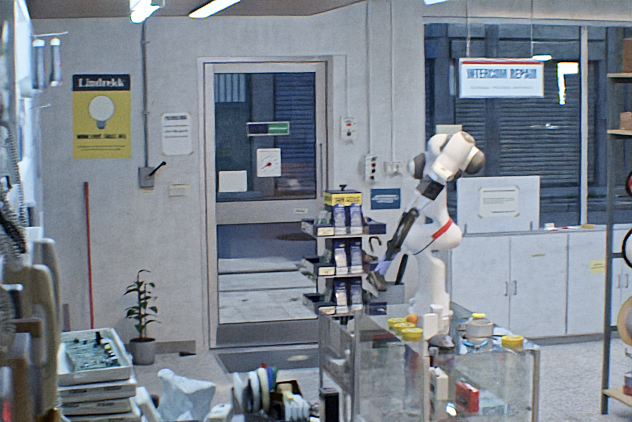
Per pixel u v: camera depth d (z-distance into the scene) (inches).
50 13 195.74
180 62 322.55
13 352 43.20
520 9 344.40
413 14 336.79
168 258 327.64
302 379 299.75
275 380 104.36
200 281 330.49
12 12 84.09
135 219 324.29
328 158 335.51
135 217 324.23
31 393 42.52
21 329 48.07
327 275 239.14
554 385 288.91
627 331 258.21
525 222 331.21
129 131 321.23
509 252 327.20
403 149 340.41
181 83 323.25
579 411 264.71
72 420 92.49
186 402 101.82
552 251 330.34
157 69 321.26
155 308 314.75
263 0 179.73
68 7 183.36
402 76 338.00
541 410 266.61
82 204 320.35
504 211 329.30
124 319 326.51
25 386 41.58
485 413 265.45
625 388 255.36
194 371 308.87
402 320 185.48
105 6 184.09
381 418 191.51
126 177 322.45
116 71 318.65
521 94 344.72
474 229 327.75
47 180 317.35
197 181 327.27
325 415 99.48
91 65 316.84
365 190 339.03
